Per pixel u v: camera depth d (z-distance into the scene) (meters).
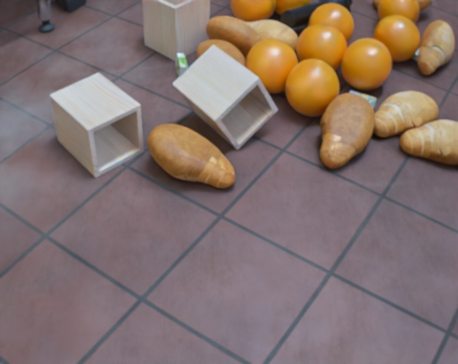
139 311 0.622
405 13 1.021
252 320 0.619
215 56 0.798
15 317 0.607
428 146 0.797
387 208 0.745
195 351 0.590
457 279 0.663
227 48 0.919
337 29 0.925
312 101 0.828
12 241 0.684
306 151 0.819
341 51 0.914
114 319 0.613
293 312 0.628
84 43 1.012
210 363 0.580
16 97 0.893
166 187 0.759
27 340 0.587
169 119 0.861
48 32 1.040
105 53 0.989
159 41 0.977
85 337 0.595
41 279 0.646
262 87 0.769
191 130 0.768
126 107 0.747
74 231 0.700
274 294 0.645
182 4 0.915
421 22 1.121
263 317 0.622
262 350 0.593
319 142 0.834
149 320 0.614
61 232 0.698
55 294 0.632
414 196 0.762
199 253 0.683
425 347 0.596
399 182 0.780
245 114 0.829
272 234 0.708
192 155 0.734
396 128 0.834
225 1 1.140
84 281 0.647
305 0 1.051
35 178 0.763
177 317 0.619
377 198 0.757
